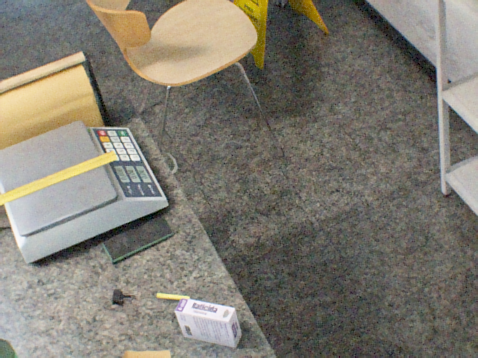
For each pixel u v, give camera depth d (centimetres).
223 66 350.3
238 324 200.3
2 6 503.2
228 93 417.0
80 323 213.1
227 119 404.4
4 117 245.9
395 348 307.3
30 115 247.8
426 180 358.5
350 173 368.2
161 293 215.2
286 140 388.3
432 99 390.7
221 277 215.5
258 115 402.7
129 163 239.7
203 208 368.5
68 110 250.8
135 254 225.3
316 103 401.7
